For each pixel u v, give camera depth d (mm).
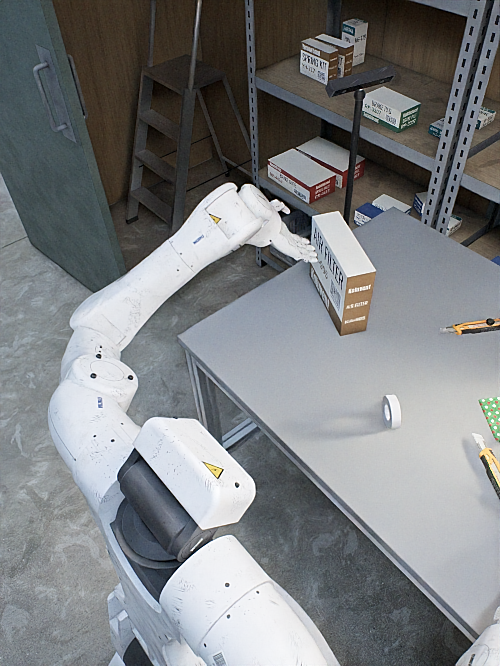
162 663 750
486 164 1580
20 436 2143
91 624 1680
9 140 2290
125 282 958
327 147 2338
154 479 569
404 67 2038
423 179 2251
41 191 2366
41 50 1661
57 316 2578
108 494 613
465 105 1473
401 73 2004
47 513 1926
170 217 2735
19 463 2063
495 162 1585
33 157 2207
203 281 2700
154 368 2345
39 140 2066
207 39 2883
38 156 2163
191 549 547
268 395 1262
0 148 2425
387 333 1374
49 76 1719
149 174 3209
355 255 1271
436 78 1972
